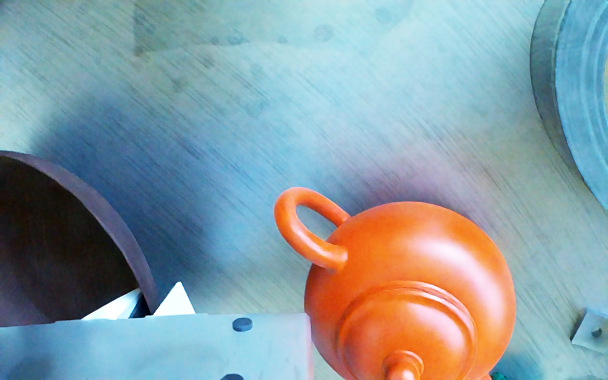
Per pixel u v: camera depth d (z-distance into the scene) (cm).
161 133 17.5
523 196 17.3
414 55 14.2
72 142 18.0
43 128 17.4
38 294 24.6
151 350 12.7
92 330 13.5
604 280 19.0
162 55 15.0
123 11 13.5
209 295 23.2
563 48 10.1
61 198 20.0
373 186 18.2
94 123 17.3
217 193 19.4
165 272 22.6
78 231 21.3
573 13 9.2
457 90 14.9
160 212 20.3
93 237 21.4
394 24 13.5
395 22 13.4
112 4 13.2
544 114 13.8
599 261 18.4
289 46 14.6
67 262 22.7
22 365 11.9
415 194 18.2
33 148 18.2
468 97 15.0
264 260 21.4
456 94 15.0
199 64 15.3
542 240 18.4
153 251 21.9
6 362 12.0
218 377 11.8
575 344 21.6
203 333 13.5
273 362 12.4
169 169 18.7
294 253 21.0
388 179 17.9
